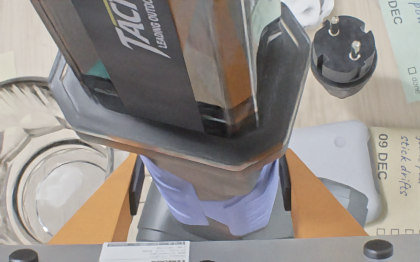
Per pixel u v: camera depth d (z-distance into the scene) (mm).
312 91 562
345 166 529
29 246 176
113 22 158
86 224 229
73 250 174
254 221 308
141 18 153
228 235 326
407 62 558
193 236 344
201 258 169
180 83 180
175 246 174
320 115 557
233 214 285
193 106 192
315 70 503
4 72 591
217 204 280
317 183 253
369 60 487
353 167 528
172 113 201
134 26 157
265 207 299
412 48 561
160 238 343
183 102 191
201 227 326
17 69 591
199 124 203
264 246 173
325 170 530
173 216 344
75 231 225
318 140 536
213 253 171
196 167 213
